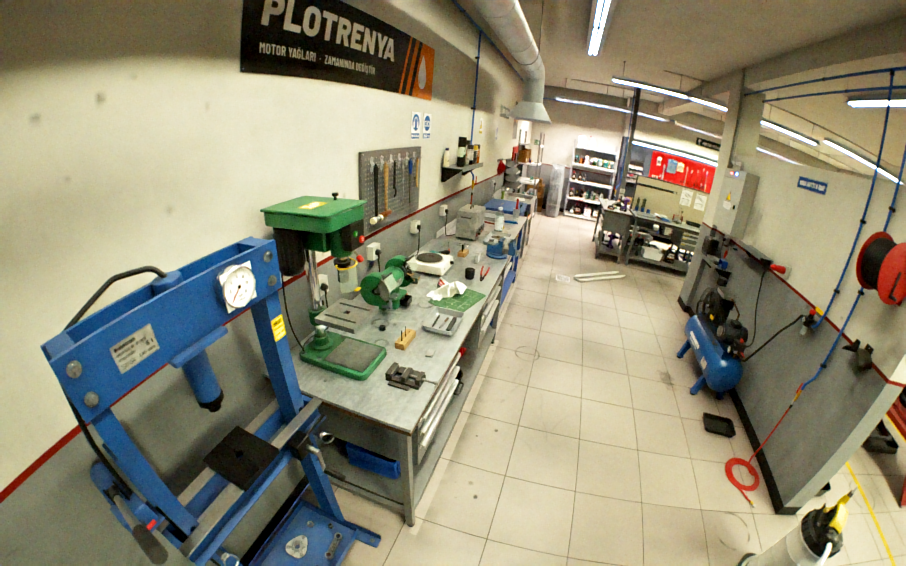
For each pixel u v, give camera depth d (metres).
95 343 0.387
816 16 1.019
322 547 1.308
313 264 1.261
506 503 1.775
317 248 1.166
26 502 0.332
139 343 0.480
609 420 2.392
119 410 0.663
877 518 1.142
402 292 1.903
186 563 0.862
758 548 1.312
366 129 1.629
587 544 1.529
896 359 0.873
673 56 3.098
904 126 1.454
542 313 3.795
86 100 0.410
